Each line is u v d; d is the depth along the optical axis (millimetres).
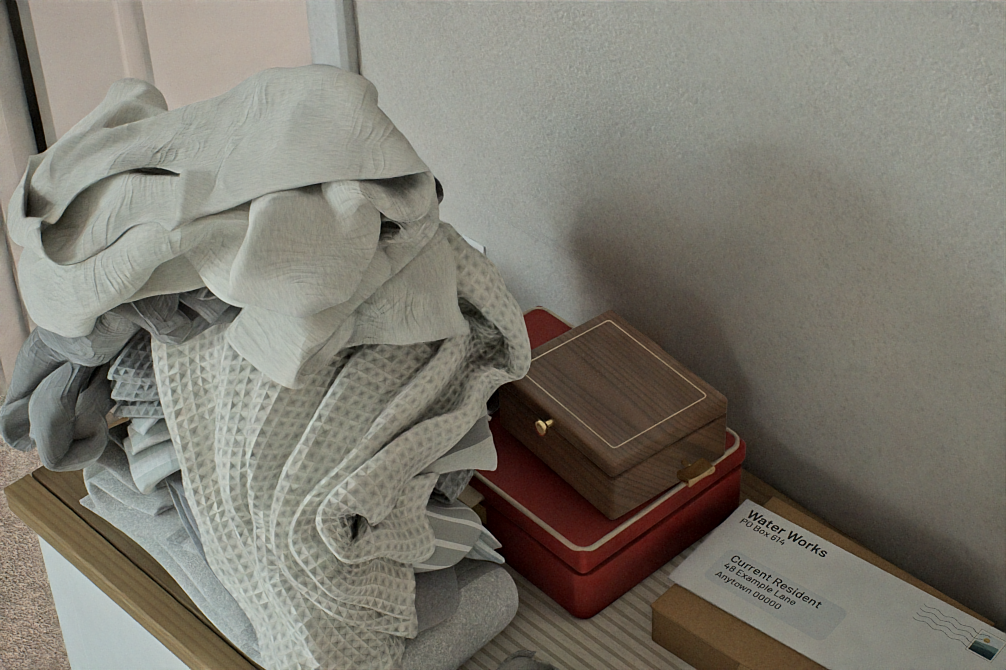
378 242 1304
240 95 1410
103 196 1382
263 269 1268
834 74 1406
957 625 1473
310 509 1319
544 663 1468
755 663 1454
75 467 1534
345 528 1319
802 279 1532
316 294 1263
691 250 1615
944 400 1480
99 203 1384
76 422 1536
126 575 1593
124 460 1594
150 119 1423
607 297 1729
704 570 1523
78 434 1543
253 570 1431
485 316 1376
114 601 1600
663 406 1521
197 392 1403
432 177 1294
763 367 1617
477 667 1510
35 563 2673
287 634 1427
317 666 1369
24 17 2627
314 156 1306
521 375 1374
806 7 1395
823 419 1593
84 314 1366
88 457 1532
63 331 1417
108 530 1632
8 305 2859
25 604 2617
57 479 1679
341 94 1346
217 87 2887
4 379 2920
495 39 1674
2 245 2802
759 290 1576
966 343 1435
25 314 2877
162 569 1597
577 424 1508
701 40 1490
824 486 1632
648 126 1581
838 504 1629
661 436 1497
